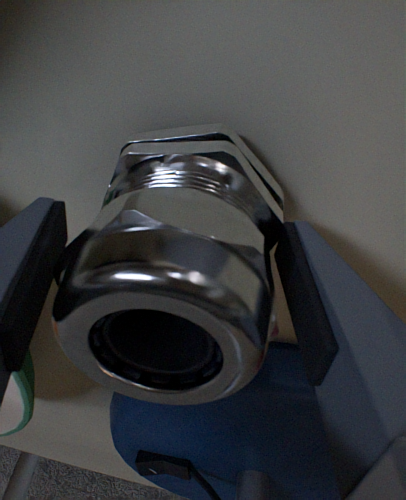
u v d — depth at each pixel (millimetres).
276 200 89
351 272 72
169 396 73
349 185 96
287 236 82
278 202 89
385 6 72
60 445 214
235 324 58
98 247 61
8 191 110
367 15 73
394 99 82
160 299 57
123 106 91
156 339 77
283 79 83
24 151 101
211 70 83
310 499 174
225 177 77
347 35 76
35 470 239
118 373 72
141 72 85
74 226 115
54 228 74
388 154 90
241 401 131
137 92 88
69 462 228
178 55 82
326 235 106
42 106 93
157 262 56
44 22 81
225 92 86
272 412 133
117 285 56
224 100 87
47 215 76
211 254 59
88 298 59
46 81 89
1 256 64
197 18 78
